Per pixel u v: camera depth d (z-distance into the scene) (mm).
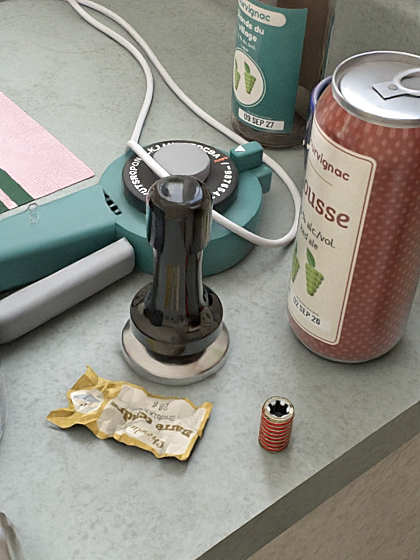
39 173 603
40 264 520
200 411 466
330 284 454
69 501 430
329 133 406
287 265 553
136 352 486
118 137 638
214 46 731
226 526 425
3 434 455
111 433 457
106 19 752
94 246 531
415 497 598
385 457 516
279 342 508
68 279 500
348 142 400
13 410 466
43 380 481
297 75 594
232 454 453
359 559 596
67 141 631
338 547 554
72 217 529
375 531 584
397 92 406
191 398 476
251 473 446
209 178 543
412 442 531
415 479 576
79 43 723
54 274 503
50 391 476
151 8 768
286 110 611
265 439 450
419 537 660
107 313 517
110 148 628
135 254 532
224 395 479
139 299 484
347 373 494
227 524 425
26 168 606
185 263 444
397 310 468
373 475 521
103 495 433
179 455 442
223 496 436
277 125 618
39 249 514
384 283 448
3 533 389
